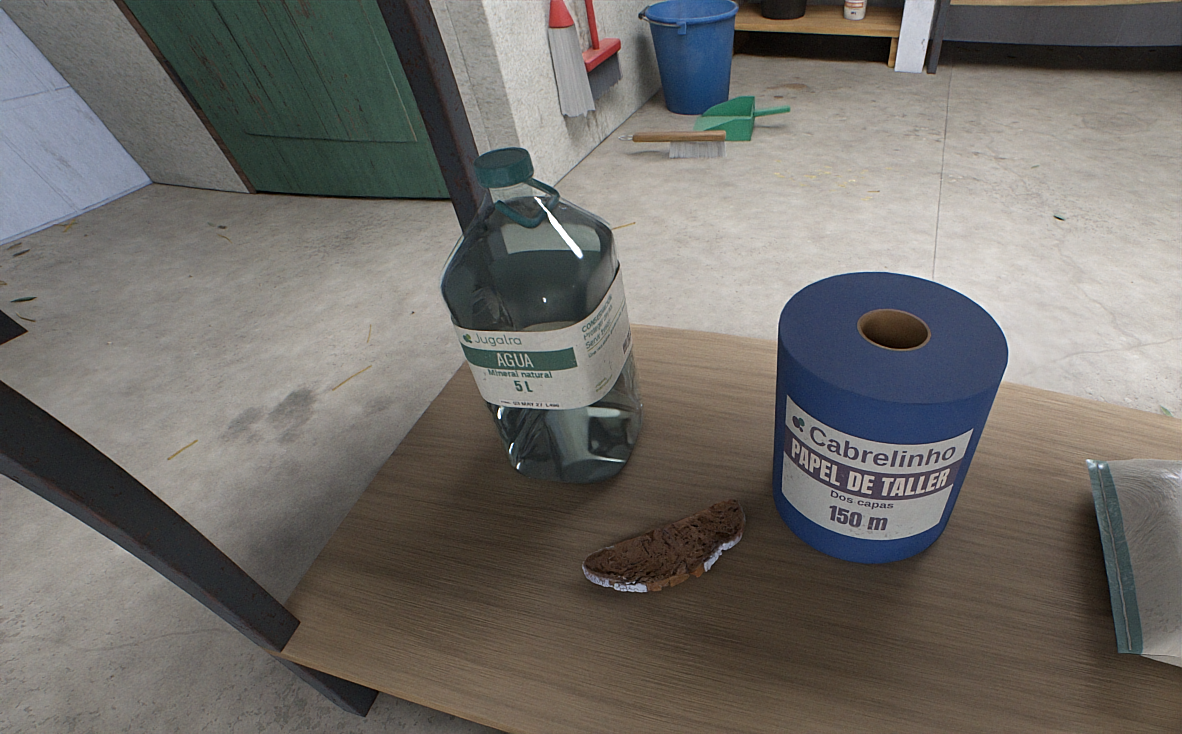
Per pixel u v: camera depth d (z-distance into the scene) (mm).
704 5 1832
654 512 682
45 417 377
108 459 412
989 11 2306
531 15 1337
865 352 496
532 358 554
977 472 703
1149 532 568
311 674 647
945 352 496
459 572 648
